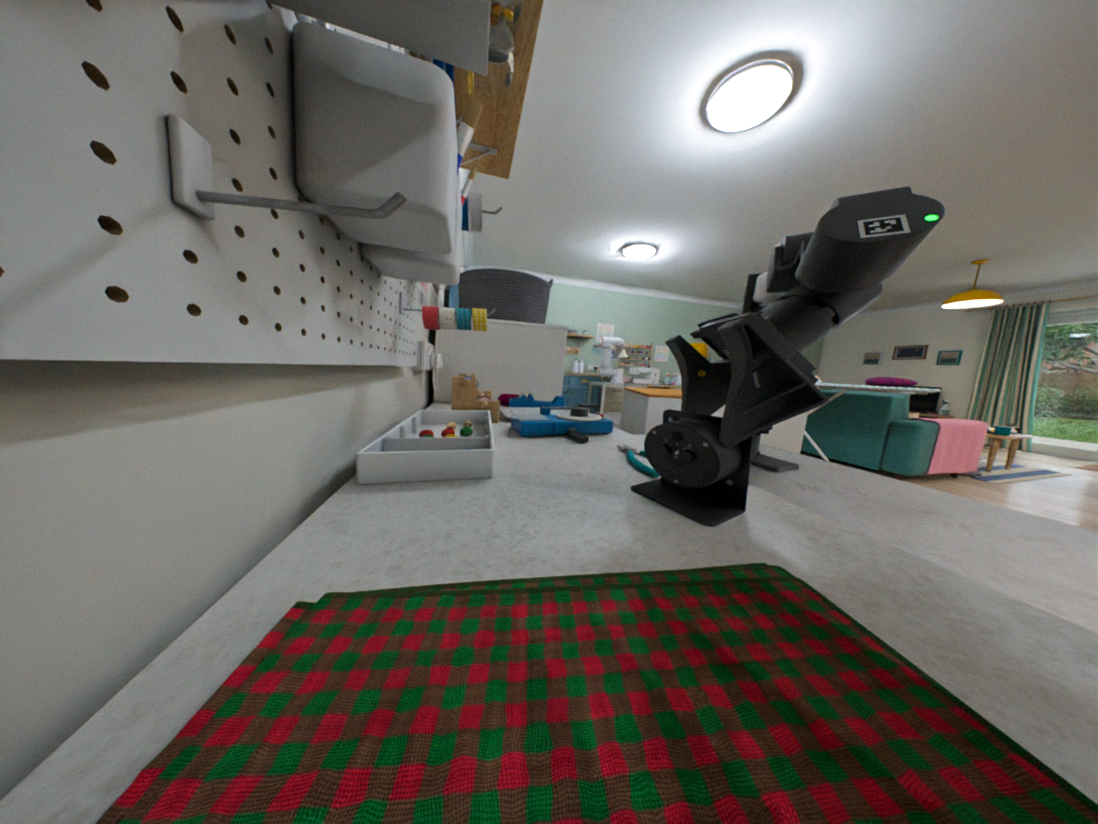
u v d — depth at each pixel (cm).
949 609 15.0
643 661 11.2
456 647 11.4
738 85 114.0
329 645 11.2
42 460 9.2
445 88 17.8
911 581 17.1
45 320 7.3
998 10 90.6
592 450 42.4
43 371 9.2
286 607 13.3
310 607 13.0
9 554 8.7
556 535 20.1
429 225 20.0
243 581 14.7
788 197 187.4
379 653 11.0
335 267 22.0
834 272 20.2
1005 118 126.3
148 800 7.1
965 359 374.7
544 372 97.0
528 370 95.3
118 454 11.2
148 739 8.5
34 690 9.3
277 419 20.4
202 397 14.7
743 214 209.1
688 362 28.6
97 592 10.8
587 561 17.5
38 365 9.1
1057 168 152.8
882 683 10.8
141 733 8.7
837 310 23.0
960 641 13.2
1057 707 10.6
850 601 15.3
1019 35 96.7
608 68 113.3
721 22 96.9
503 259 317.4
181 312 10.6
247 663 10.4
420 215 18.7
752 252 270.8
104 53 8.2
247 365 17.5
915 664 12.0
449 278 32.0
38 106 7.0
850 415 228.5
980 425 214.7
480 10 13.8
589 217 223.0
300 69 15.7
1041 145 139.1
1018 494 198.0
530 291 95.7
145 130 9.2
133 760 8.1
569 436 49.3
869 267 19.0
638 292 405.9
